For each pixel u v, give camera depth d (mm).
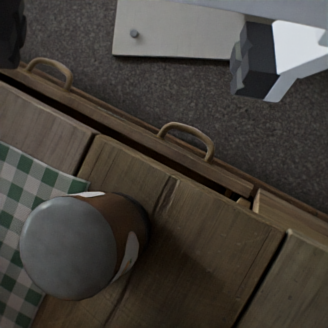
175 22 1001
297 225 487
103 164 387
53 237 281
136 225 330
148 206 379
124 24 1025
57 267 280
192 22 993
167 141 895
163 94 1018
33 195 400
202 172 769
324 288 350
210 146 838
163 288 376
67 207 279
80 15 1060
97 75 1050
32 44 1086
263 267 360
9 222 405
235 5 87
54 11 1075
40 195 398
